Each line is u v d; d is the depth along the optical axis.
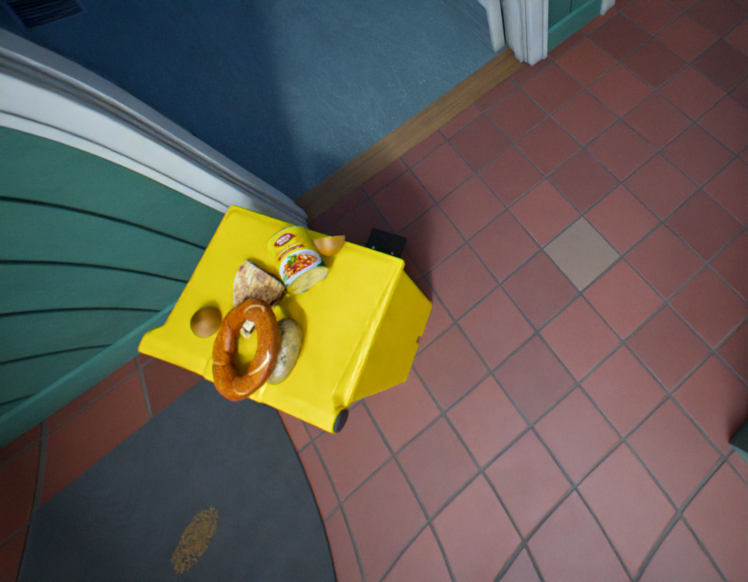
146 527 1.130
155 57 1.805
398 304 0.947
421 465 1.095
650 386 1.110
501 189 1.380
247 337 0.807
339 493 1.092
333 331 0.806
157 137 0.852
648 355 1.140
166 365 1.275
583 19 1.574
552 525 1.018
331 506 1.084
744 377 1.093
